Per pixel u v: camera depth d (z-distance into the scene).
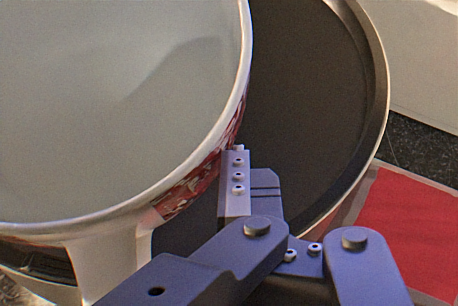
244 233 0.131
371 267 0.124
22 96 0.224
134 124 0.231
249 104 0.396
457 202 0.514
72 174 0.221
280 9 0.450
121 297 0.102
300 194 0.359
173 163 0.230
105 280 0.152
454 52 0.494
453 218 0.504
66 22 0.229
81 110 0.228
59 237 0.144
